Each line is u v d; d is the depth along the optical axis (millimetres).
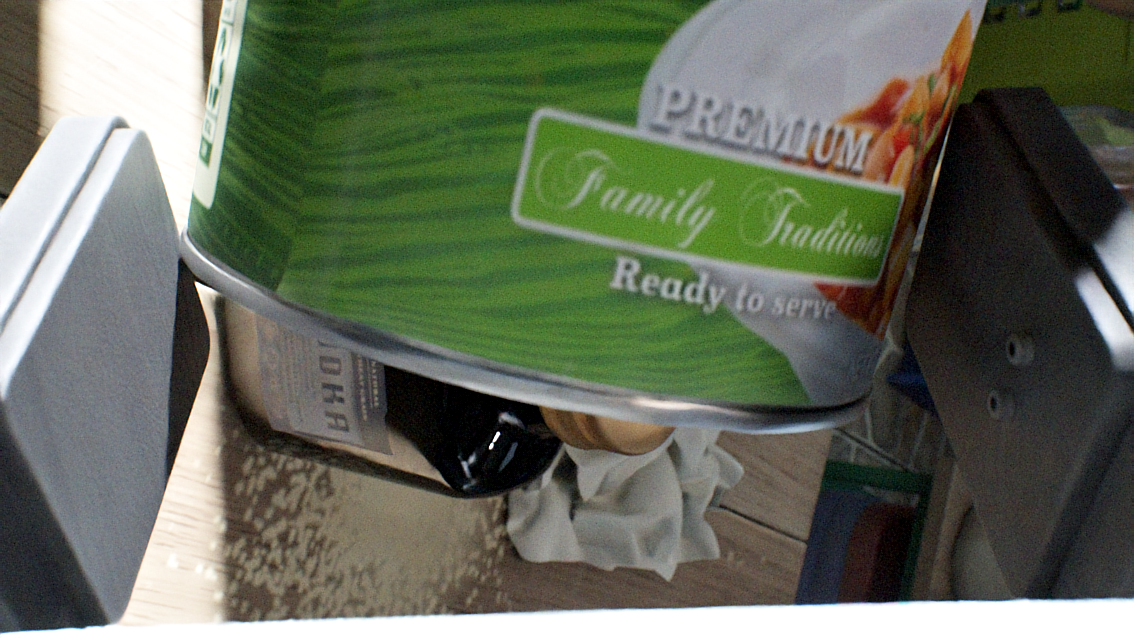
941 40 93
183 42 296
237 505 312
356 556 340
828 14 84
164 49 293
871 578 1715
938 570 1600
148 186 104
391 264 86
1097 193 88
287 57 90
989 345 97
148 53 290
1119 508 79
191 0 298
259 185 92
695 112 82
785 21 82
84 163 95
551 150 82
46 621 85
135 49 287
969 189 101
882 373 2156
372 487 344
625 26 80
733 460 446
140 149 102
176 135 296
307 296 89
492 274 84
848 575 1737
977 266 100
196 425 302
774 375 92
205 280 98
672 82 81
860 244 93
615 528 395
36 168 95
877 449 2150
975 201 100
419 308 86
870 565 1719
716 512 474
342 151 87
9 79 265
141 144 102
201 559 304
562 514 386
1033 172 92
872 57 87
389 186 85
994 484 97
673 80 81
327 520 333
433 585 363
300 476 325
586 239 83
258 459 316
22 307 82
